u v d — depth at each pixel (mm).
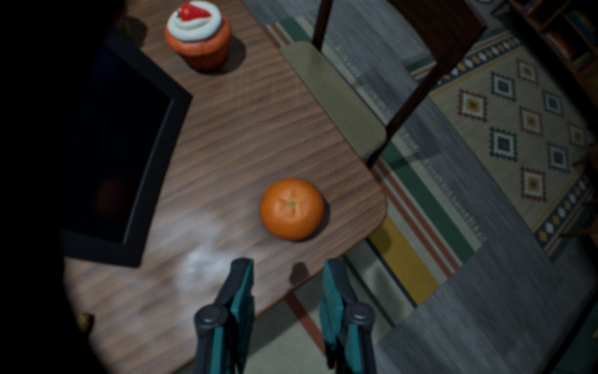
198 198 273
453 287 1102
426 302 1058
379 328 986
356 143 656
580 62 1451
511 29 1745
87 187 192
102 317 218
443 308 1067
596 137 1638
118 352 213
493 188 1293
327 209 301
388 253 1075
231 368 125
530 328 1131
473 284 1127
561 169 1450
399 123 663
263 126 312
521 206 1300
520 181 1343
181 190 271
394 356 972
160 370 220
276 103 324
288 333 911
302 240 285
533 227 1282
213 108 304
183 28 253
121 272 235
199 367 95
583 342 1002
